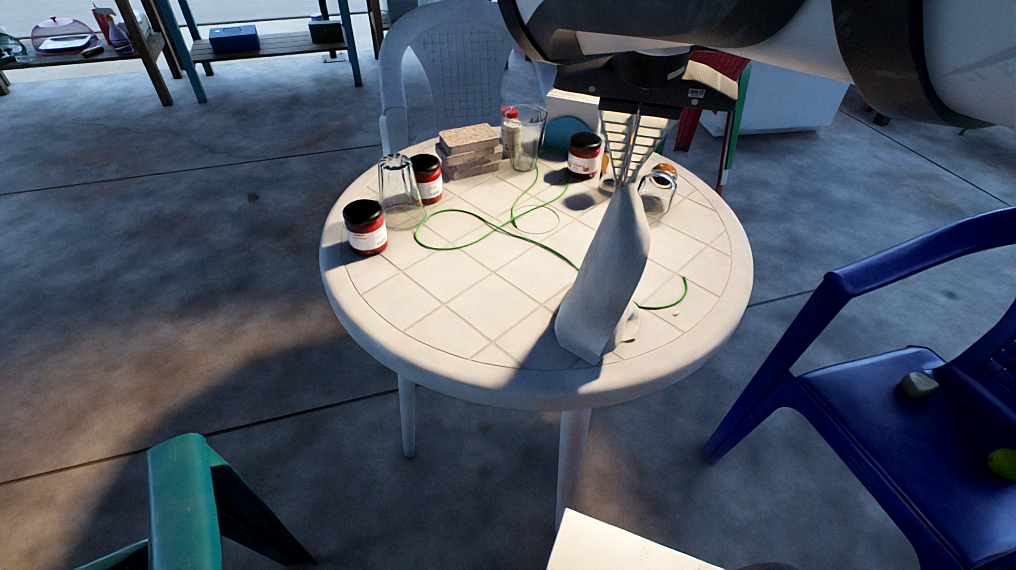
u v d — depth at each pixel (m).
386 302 0.810
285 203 2.243
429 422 1.463
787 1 0.112
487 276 0.859
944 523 0.853
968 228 0.982
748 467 1.377
